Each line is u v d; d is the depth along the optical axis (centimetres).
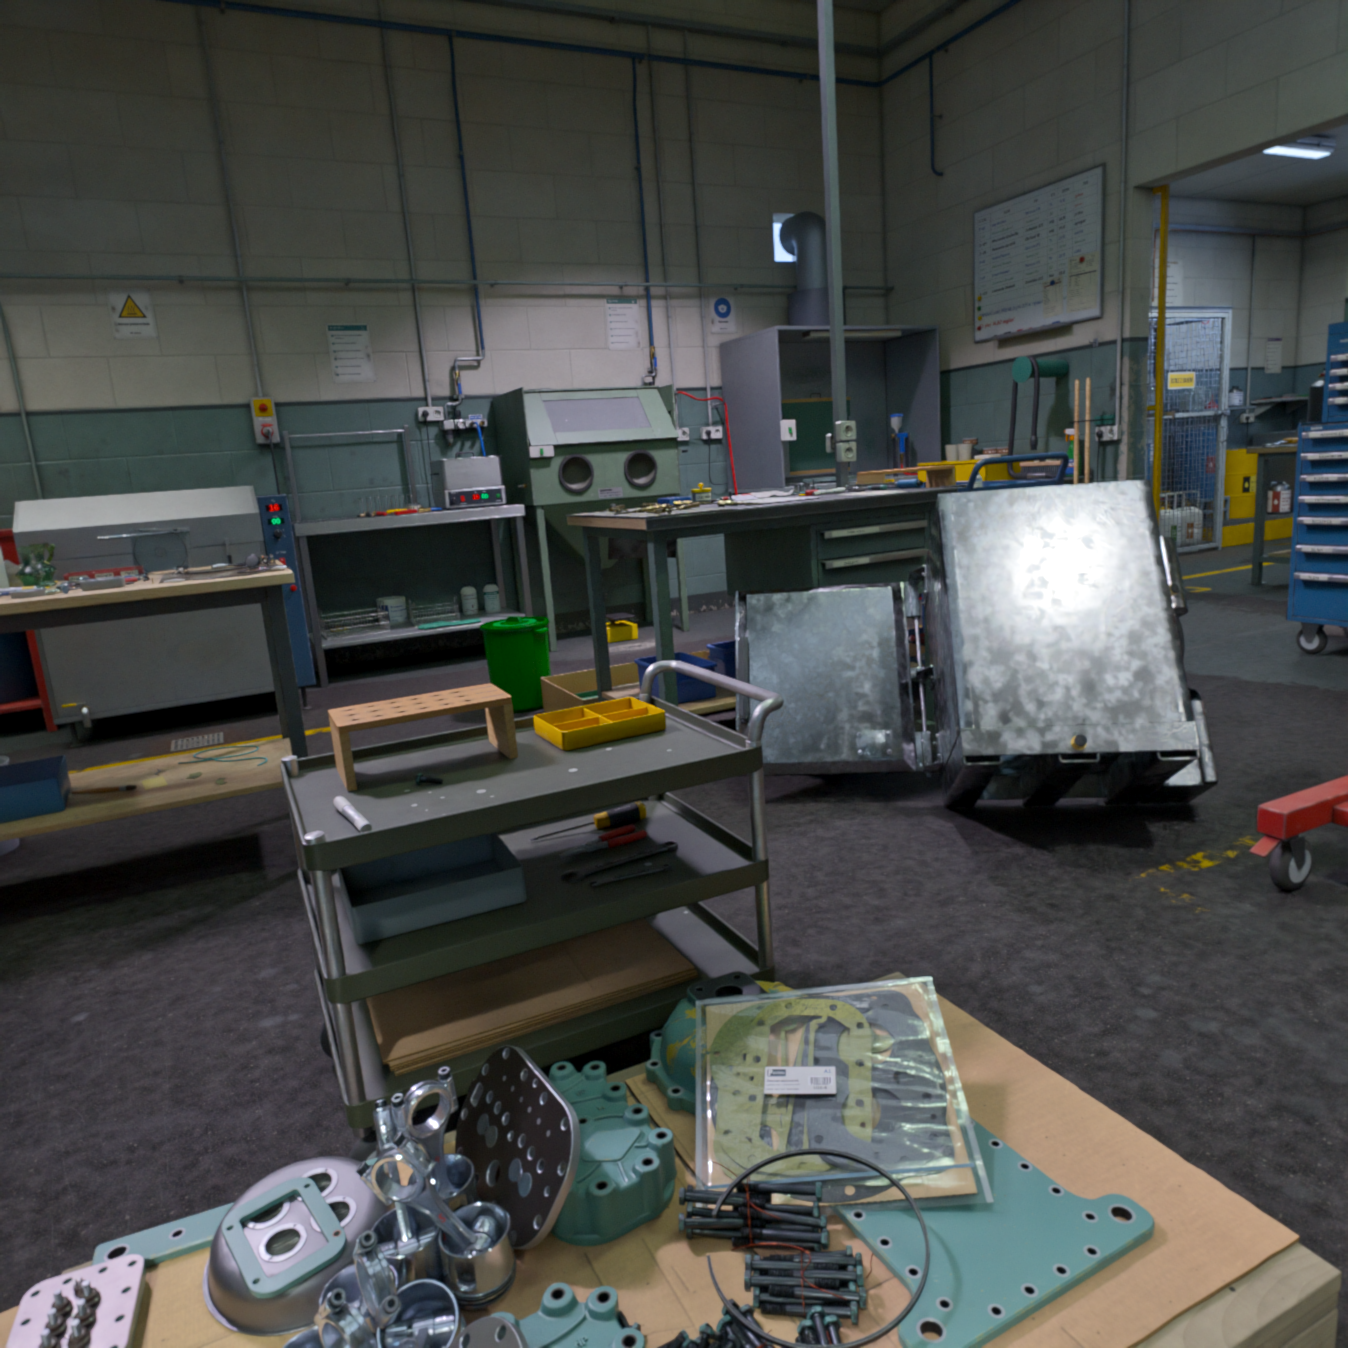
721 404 630.7
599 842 169.8
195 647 421.4
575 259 583.0
